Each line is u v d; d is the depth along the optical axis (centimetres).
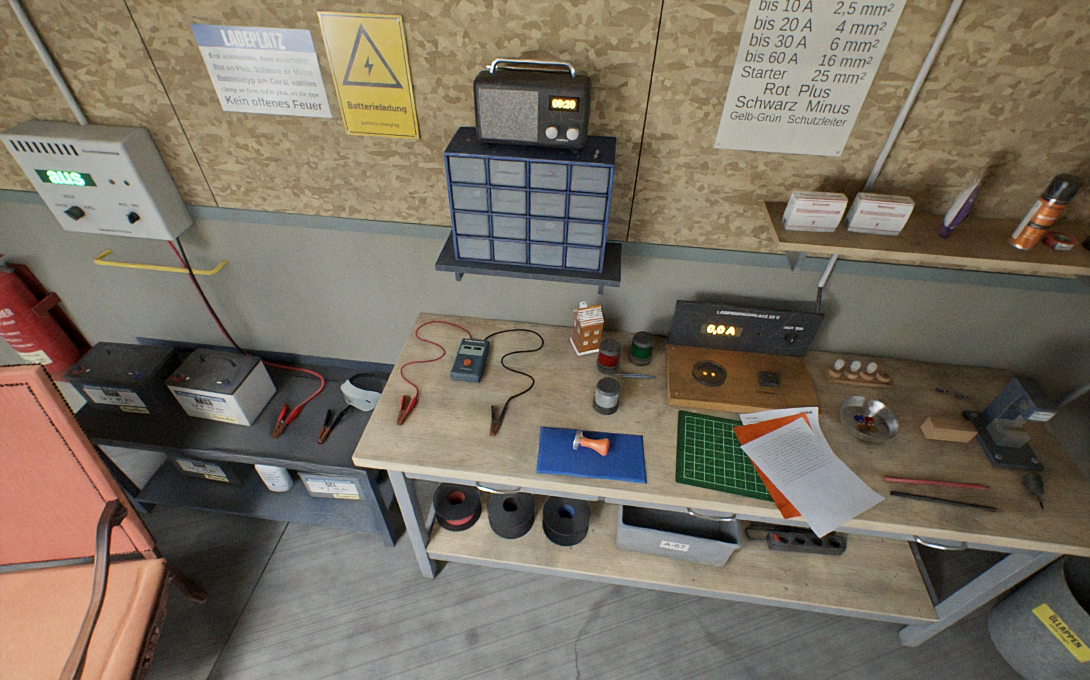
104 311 199.8
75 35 129.5
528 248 136.3
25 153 141.9
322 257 167.7
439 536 186.2
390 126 134.4
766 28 109.5
